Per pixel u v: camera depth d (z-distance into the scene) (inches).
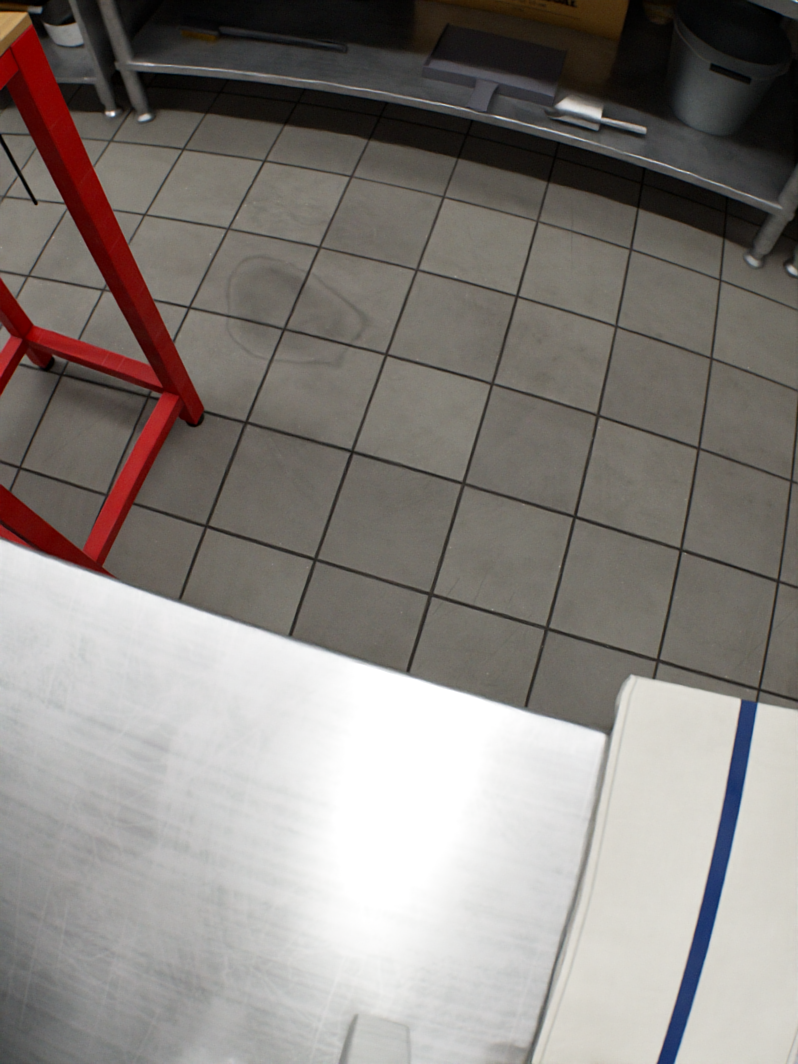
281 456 56.07
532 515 54.74
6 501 36.14
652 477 55.45
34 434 56.88
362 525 54.64
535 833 15.65
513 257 60.59
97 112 66.48
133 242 61.59
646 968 14.44
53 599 17.07
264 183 63.02
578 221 61.68
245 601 53.28
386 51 57.37
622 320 59.00
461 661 52.08
